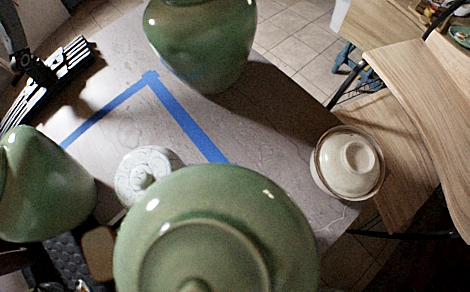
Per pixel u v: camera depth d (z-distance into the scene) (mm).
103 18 1858
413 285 723
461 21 526
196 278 100
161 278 104
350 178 260
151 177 282
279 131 380
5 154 169
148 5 257
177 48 248
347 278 843
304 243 134
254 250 111
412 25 561
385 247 870
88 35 1765
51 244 322
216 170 164
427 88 394
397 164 662
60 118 445
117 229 334
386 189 633
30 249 276
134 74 469
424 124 359
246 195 145
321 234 306
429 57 438
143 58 488
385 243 879
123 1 1952
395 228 576
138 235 137
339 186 267
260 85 423
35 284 280
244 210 138
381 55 440
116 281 133
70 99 465
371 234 703
